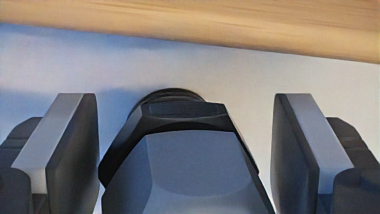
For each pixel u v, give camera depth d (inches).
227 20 3.70
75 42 4.76
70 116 4.03
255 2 3.99
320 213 3.27
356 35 3.91
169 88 5.09
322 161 3.37
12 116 5.02
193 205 3.64
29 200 2.85
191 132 4.25
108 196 4.29
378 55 3.98
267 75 5.21
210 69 5.09
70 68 4.87
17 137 4.09
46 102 5.00
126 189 4.05
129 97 5.11
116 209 4.05
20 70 4.81
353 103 5.52
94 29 3.59
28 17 3.45
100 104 5.10
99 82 4.98
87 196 4.27
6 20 3.47
